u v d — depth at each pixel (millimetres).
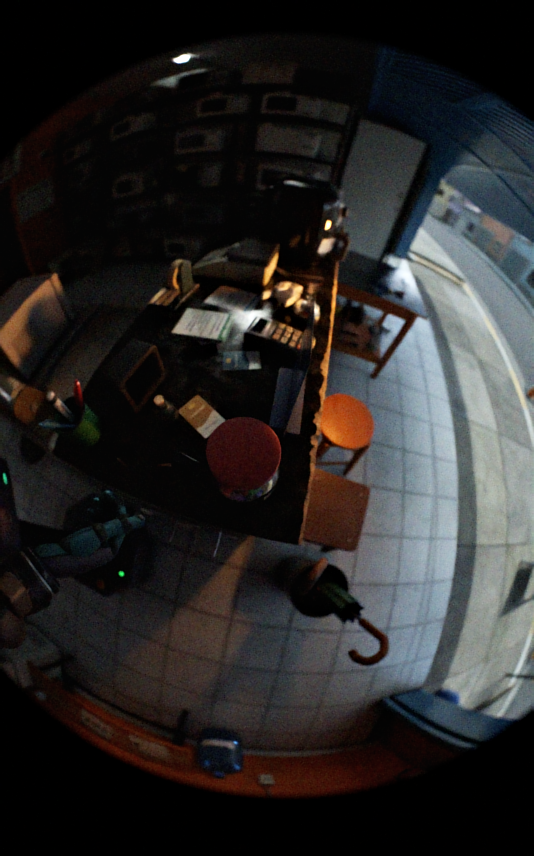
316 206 597
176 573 1026
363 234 2175
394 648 915
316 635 958
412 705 500
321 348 595
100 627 700
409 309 1268
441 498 1496
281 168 1382
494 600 1064
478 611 1026
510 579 1158
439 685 672
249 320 606
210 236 2501
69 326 687
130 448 390
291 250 761
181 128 1070
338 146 1222
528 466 1837
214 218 1910
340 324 1888
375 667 838
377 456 1586
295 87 549
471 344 2728
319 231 676
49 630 492
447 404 1980
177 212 2167
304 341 377
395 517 1385
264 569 1131
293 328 616
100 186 1364
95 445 375
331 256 835
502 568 1220
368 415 1184
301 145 1149
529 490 1672
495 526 1423
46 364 584
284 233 705
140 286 2133
